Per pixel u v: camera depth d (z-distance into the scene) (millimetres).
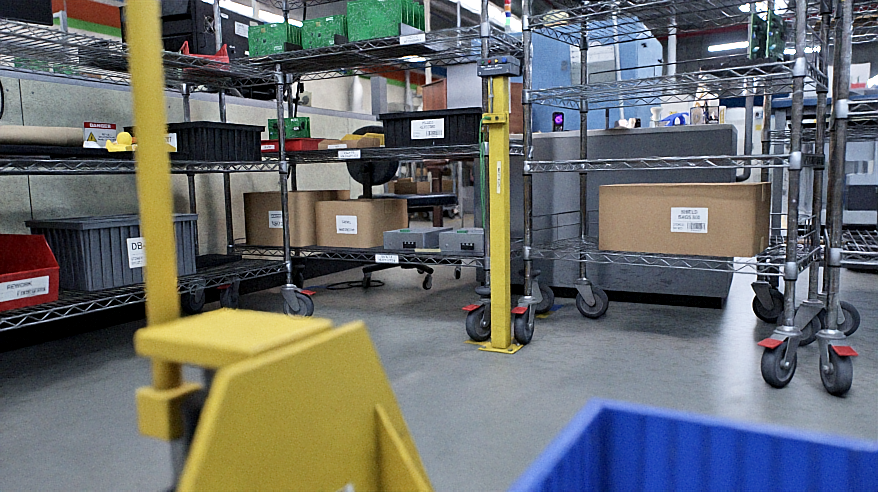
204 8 2771
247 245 2636
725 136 2460
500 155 1942
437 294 2987
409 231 2371
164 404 679
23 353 2097
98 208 2345
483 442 1326
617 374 1753
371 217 2461
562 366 1835
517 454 1266
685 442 637
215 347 583
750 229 1712
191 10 2703
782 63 1569
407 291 3080
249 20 3059
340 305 2776
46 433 1421
